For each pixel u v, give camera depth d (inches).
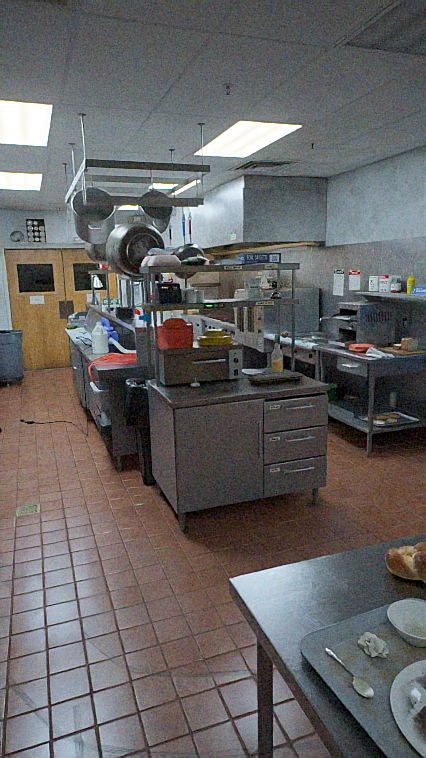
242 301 141.45
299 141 173.33
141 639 94.22
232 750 72.50
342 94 128.06
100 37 94.28
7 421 236.73
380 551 56.11
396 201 200.70
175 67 108.46
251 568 115.44
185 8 84.72
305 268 269.71
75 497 154.51
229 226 248.25
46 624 99.08
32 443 204.94
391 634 43.41
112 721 77.63
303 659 41.00
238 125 152.56
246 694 81.67
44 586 111.05
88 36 93.82
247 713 78.32
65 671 87.46
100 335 194.11
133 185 252.06
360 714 35.56
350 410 198.66
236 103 132.37
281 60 106.31
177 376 138.83
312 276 263.85
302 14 87.74
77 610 102.78
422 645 41.15
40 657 90.76
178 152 184.50
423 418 191.70
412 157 190.74
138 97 126.25
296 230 242.87
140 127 151.73
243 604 48.31
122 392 167.66
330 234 245.36
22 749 73.70
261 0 82.89
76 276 549.86
